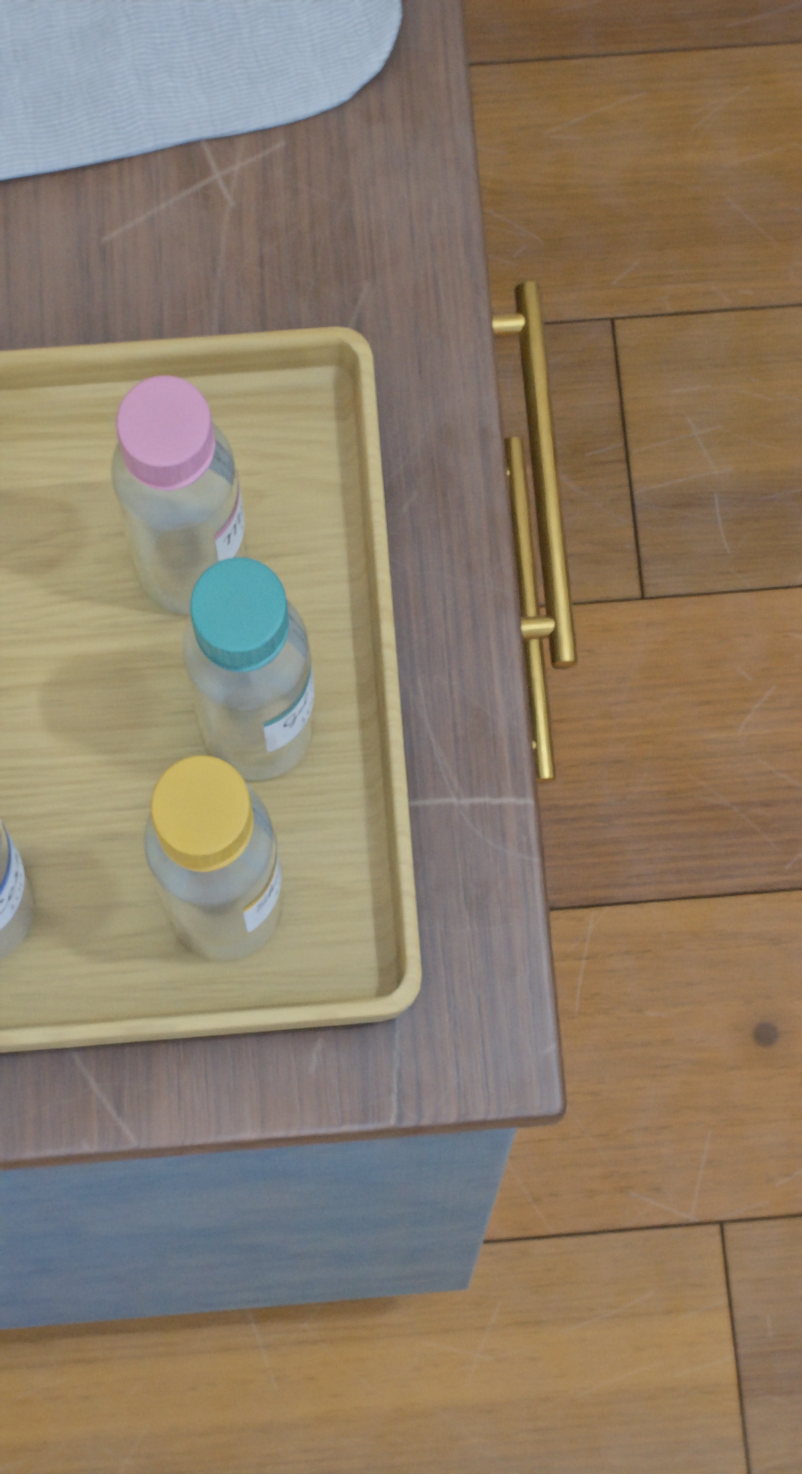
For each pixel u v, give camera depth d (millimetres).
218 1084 840
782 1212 1603
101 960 847
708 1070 1629
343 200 936
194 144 942
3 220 932
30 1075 840
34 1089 839
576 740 1694
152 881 855
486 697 880
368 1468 1556
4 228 932
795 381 1772
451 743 875
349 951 848
